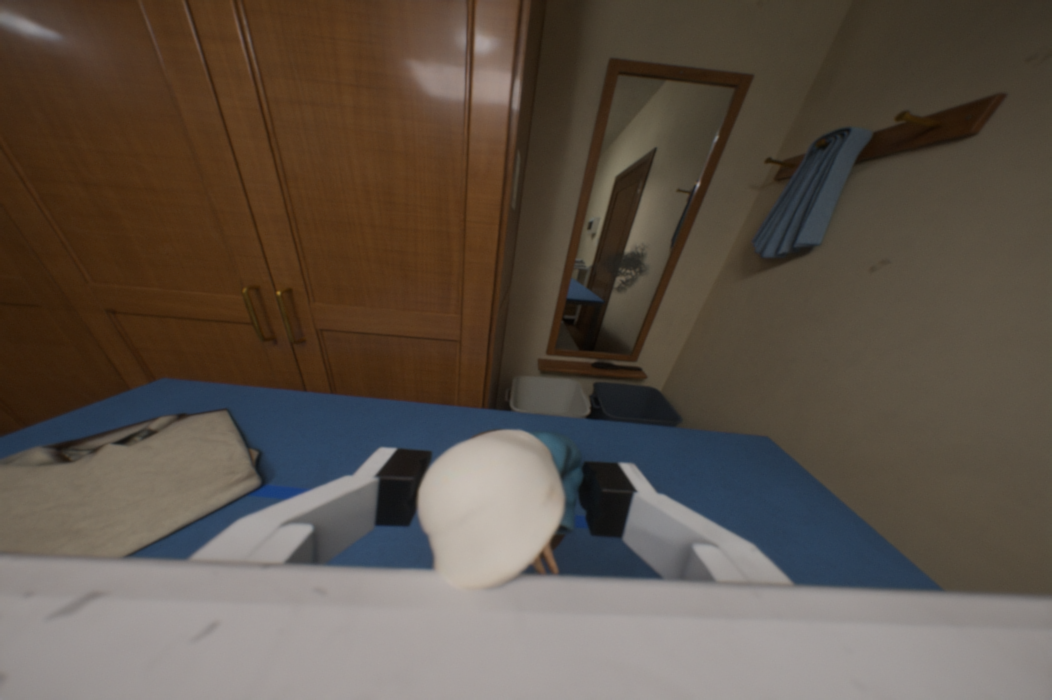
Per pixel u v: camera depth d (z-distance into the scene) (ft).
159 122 1.559
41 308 2.129
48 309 2.105
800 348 2.572
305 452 1.506
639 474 0.273
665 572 0.218
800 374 2.538
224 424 1.615
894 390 1.906
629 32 2.680
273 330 2.168
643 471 1.598
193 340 2.251
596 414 4.202
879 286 2.068
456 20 1.349
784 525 1.351
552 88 2.887
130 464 1.312
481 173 1.638
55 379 2.466
